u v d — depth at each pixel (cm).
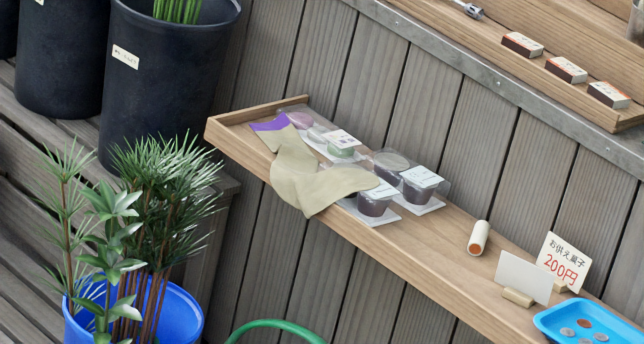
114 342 293.0
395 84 291.8
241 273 329.0
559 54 278.9
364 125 298.7
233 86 320.2
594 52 273.9
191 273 329.9
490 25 284.9
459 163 285.3
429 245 274.2
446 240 276.7
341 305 312.0
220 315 335.8
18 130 370.9
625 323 262.0
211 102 312.3
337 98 302.4
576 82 271.5
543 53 279.3
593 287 270.8
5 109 327.7
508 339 254.7
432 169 289.8
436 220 281.6
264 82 314.1
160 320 302.5
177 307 299.7
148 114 305.1
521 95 272.2
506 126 276.8
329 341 315.7
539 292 262.8
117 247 266.6
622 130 265.0
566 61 274.4
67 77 322.8
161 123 306.1
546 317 259.6
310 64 304.9
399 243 272.9
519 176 277.0
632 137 264.1
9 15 338.8
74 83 323.8
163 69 300.3
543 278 261.3
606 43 271.9
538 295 263.2
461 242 277.1
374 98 295.8
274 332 325.8
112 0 299.8
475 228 277.7
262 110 299.5
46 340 307.2
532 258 277.2
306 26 303.8
